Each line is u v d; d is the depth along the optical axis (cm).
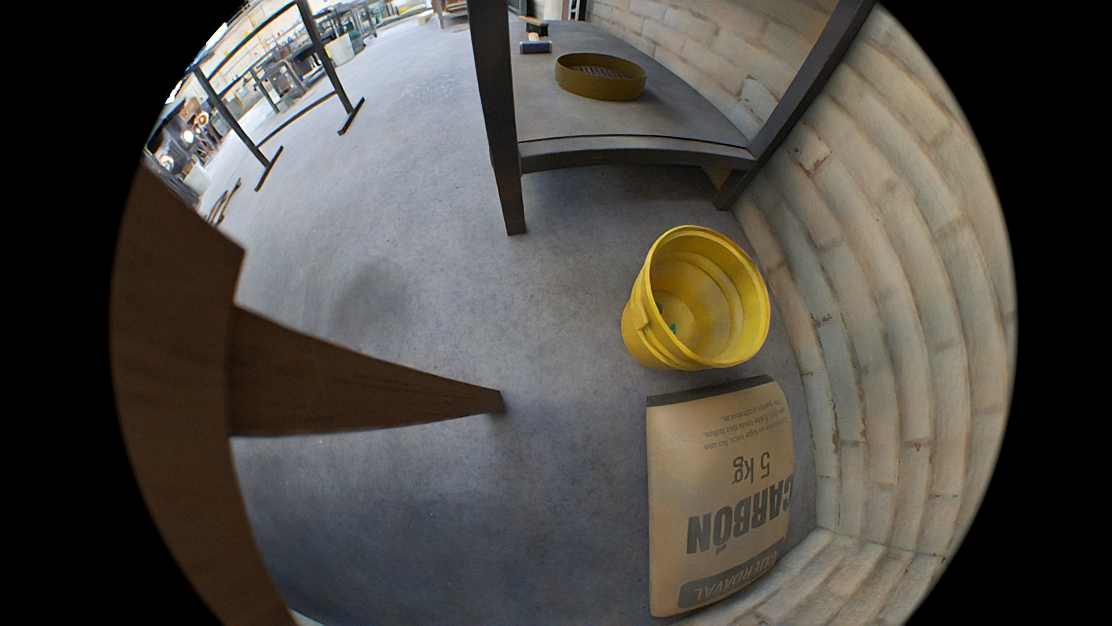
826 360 37.9
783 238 43.9
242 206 55.9
